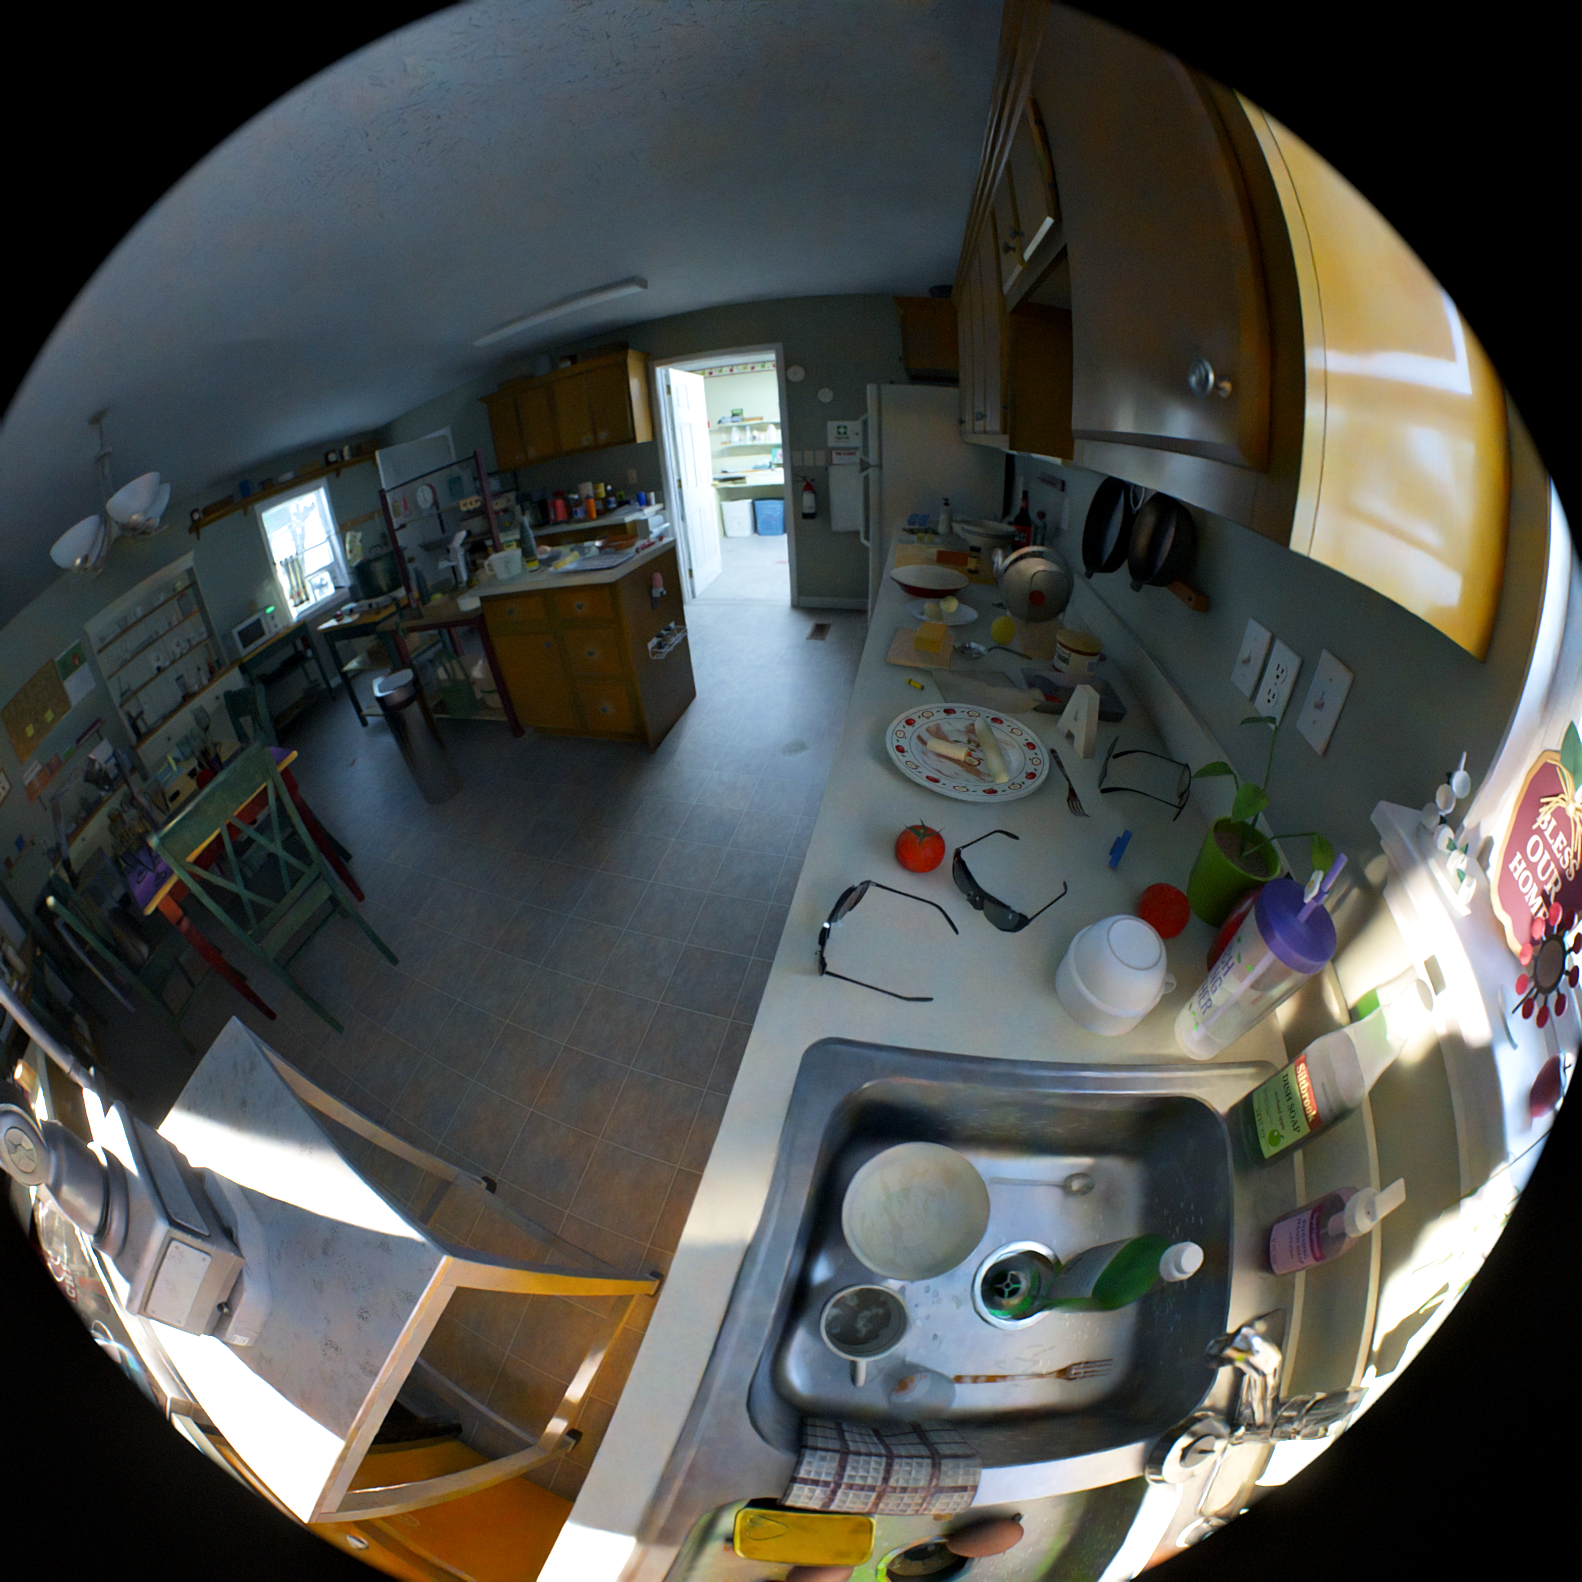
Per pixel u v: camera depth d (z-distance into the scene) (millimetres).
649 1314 802
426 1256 290
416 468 3461
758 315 2641
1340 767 342
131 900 1832
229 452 1735
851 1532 109
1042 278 529
